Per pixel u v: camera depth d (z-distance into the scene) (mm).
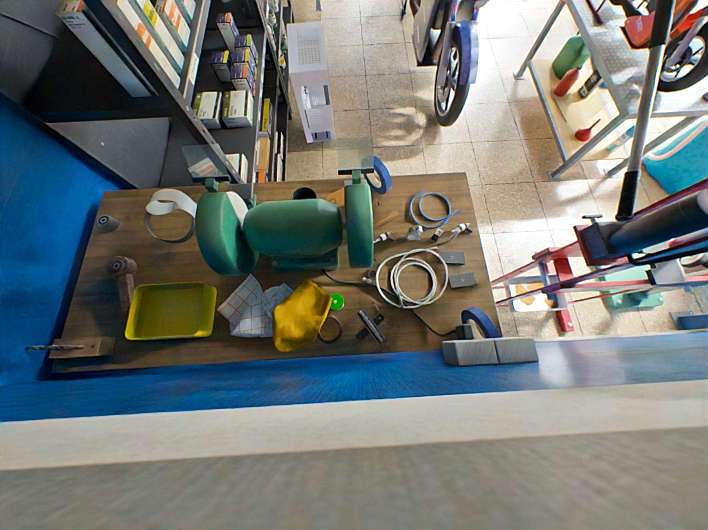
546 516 73
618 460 101
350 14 2536
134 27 594
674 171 1792
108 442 159
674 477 88
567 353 607
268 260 815
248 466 115
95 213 919
